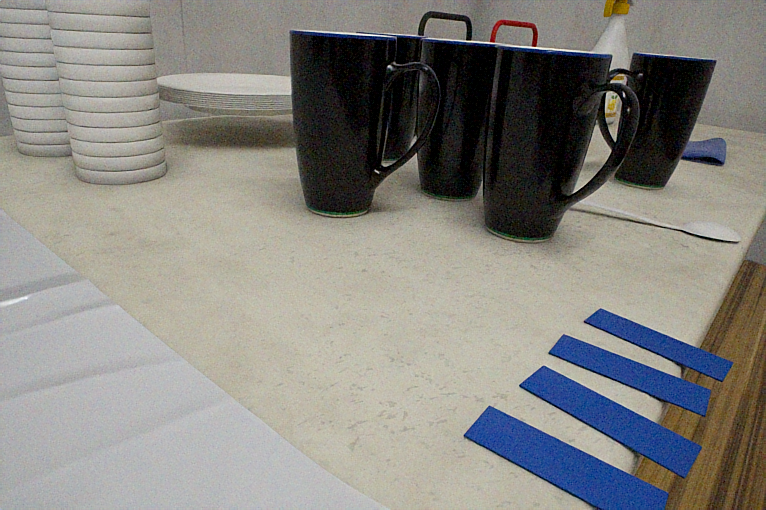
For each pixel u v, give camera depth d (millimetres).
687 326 307
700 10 1190
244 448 193
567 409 228
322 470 185
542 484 191
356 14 1195
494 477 192
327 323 284
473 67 436
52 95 531
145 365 234
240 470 183
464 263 369
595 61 346
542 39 1449
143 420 203
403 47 559
